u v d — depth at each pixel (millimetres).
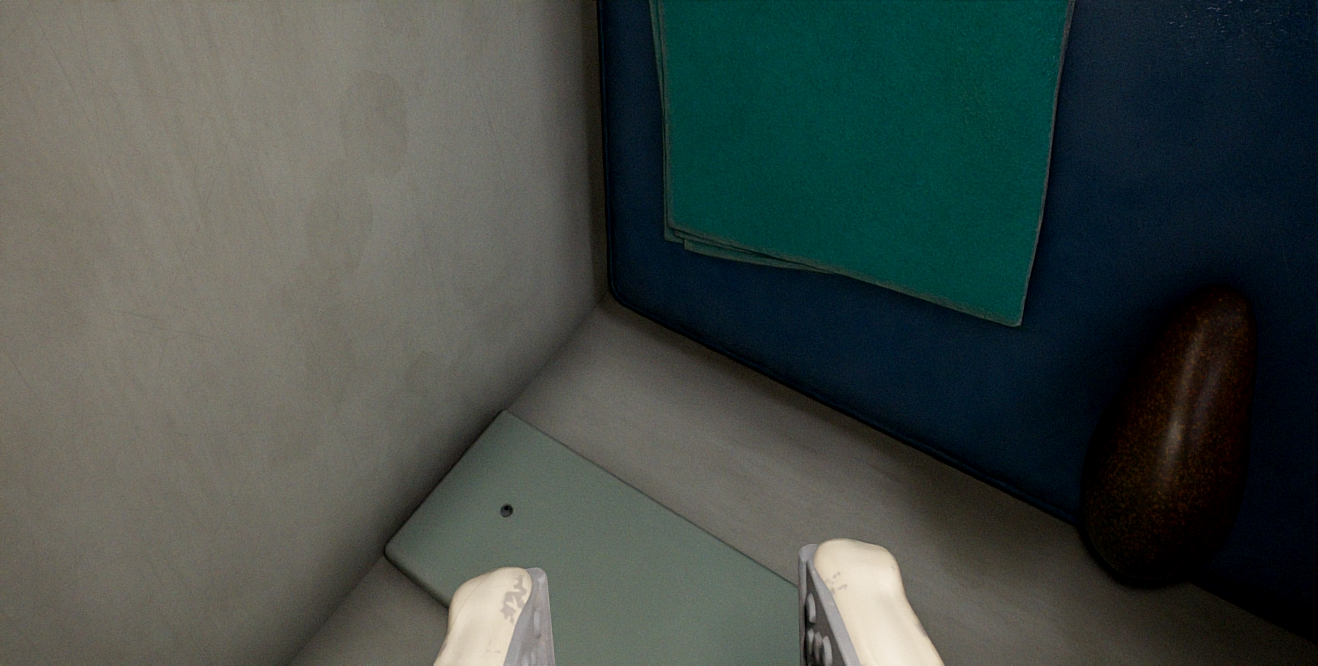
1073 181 347
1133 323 360
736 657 402
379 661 417
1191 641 422
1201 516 319
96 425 290
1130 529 332
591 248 591
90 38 255
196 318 315
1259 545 375
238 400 343
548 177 514
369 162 374
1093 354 378
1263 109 297
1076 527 473
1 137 241
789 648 405
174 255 299
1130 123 324
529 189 498
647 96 464
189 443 327
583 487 479
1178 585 445
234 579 368
